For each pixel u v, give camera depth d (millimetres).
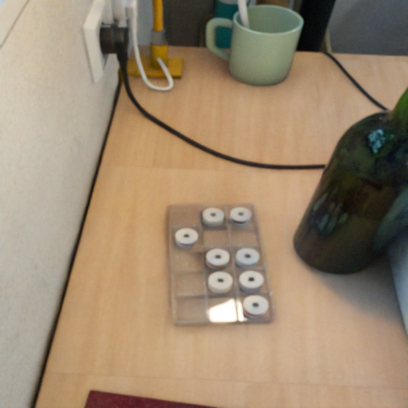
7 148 308
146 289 446
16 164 325
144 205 513
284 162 561
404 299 423
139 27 833
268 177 545
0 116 294
